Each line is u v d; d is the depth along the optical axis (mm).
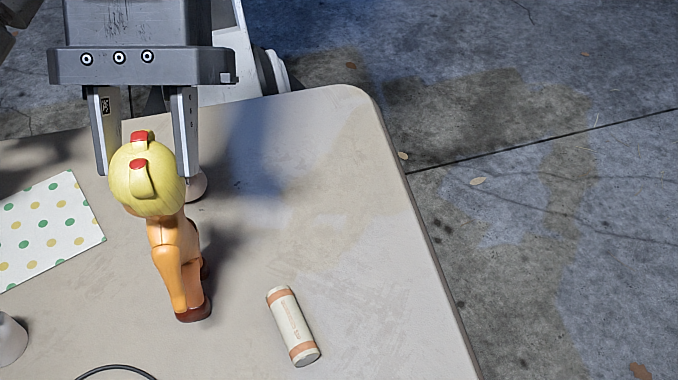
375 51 1803
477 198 1465
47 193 594
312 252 553
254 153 628
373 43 1826
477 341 1239
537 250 1373
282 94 682
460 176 1507
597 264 1350
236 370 485
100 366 488
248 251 554
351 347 497
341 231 567
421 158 1544
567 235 1398
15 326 483
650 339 1240
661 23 1881
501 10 1925
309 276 538
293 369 486
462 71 1747
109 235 566
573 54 1792
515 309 1283
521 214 1435
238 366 487
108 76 347
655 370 1200
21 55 1798
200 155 626
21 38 1847
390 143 652
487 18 1900
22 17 483
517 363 1210
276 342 500
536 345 1233
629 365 1207
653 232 1402
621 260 1356
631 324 1261
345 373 483
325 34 1854
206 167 616
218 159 623
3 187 601
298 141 638
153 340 501
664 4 1941
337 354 493
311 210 582
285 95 681
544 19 1895
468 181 1497
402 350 495
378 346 497
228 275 539
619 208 1445
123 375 483
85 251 555
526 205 1451
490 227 1412
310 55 1793
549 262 1354
